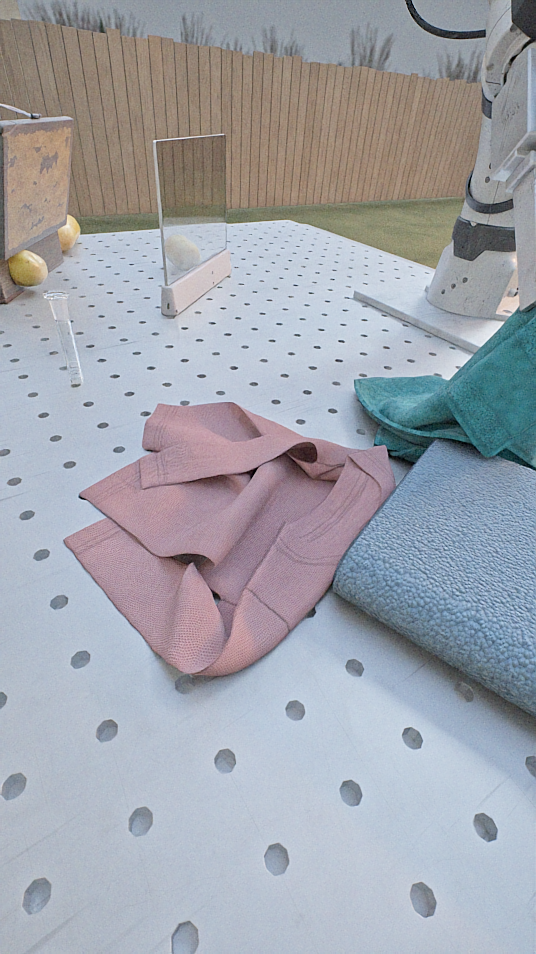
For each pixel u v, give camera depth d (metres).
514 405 0.371
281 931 0.200
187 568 0.322
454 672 0.298
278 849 0.231
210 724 0.264
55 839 0.219
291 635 0.311
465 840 0.229
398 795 0.242
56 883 0.207
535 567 0.308
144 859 0.216
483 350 0.390
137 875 0.211
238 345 0.670
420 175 7.592
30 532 0.367
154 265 0.951
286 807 0.235
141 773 0.243
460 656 0.276
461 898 0.212
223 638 0.291
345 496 0.403
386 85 6.333
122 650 0.295
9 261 0.732
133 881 0.209
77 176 4.912
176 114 5.105
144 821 0.236
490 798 0.244
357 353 0.674
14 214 0.676
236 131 5.565
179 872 0.213
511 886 0.216
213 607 0.304
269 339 0.694
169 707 0.270
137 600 0.322
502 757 0.260
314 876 0.215
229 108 5.376
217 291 0.849
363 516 0.382
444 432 0.421
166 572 0.342
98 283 0.842
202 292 0.819
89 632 0.303
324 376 0.611
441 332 0.735
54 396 0.529
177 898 0.206
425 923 0.205
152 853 0.218
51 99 4.438
